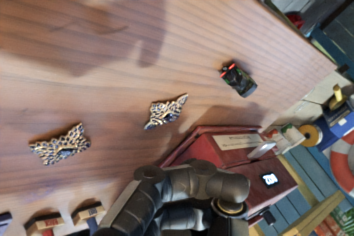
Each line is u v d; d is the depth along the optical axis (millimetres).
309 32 2660
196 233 267
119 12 248
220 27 338
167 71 350
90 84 298
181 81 384
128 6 248
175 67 352
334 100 1188
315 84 713
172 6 274
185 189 233
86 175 449
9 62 230
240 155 578
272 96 616
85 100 313
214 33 341
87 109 326
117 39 270
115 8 243
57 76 267
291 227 1001
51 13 217
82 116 331
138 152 483
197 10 296
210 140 537
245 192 234
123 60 296
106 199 574
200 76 399
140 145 467
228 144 571
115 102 344
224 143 563
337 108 1264
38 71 251
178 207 248
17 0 197
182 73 370
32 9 207
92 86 302
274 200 611
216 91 460
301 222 976
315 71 637
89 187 489
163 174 232
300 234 918
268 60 472
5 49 220
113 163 466
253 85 431
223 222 232
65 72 268
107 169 472
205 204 254
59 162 381
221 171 243
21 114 280
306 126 1320
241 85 403
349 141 2385
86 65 275
